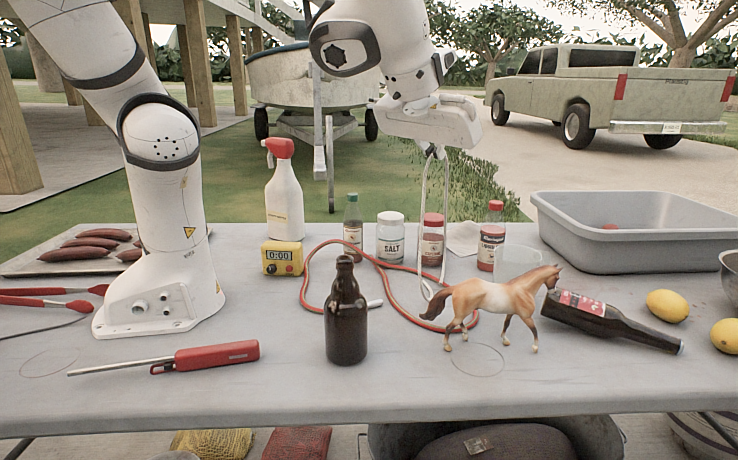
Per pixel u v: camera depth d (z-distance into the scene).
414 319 0.760
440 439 1.212
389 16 0.539
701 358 0.683
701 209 1.094
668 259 0.953
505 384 0.615
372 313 0.792
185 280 0.718
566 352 0.690
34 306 0.772
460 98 0.614
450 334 0.732
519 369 0.647
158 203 0.662
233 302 0.816
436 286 0.899
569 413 0.605
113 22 0.580
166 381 0.603
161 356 0.613
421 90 0.617
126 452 1.317
